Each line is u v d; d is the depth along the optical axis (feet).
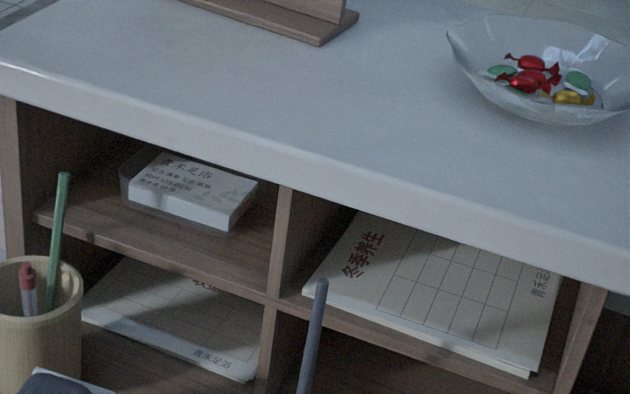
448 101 2.124
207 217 2.327
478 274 2.293
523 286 2.274
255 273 2.223
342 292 2.168
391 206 1.837
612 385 2.567
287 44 2.276
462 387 2.525
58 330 2.143
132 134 1.993
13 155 2.200
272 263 2.109
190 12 2.366
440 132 1.994
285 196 2.005
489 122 2.062
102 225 2.307
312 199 2.167
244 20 2.345
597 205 1.823
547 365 2.077
